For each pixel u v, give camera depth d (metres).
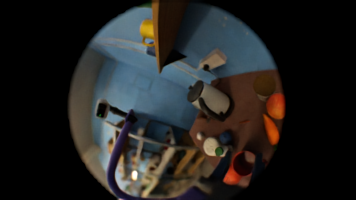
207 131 0.364
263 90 0.102
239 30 0.068
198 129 0.449
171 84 1.150
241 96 0.228
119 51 0.460
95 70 0.610
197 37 0.190
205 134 0.368
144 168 1.382
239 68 0.224
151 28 0.113
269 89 0.080
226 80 0.346
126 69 0.899
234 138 0.199
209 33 0.146
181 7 0.054
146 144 1.252
